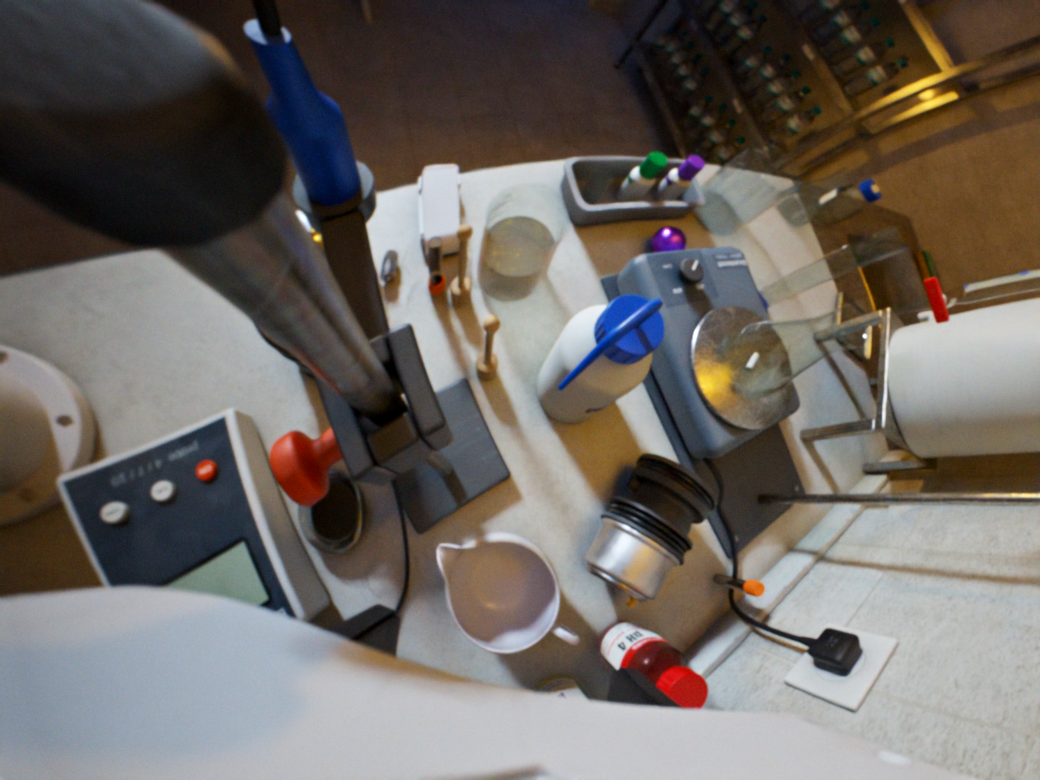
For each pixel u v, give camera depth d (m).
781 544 0.524
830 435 0.511
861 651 0.315
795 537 0.546
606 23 0.697
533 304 0.269
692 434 0.362
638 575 0.283
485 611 0.243
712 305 0.344
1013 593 0.318
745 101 0.825
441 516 0.215
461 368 0.228
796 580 0.474
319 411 0.131
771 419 0.399
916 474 0.642
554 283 0.281
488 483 0.245
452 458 0.221
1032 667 0.240
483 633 0.224
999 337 0.353
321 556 0.136
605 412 0.336
